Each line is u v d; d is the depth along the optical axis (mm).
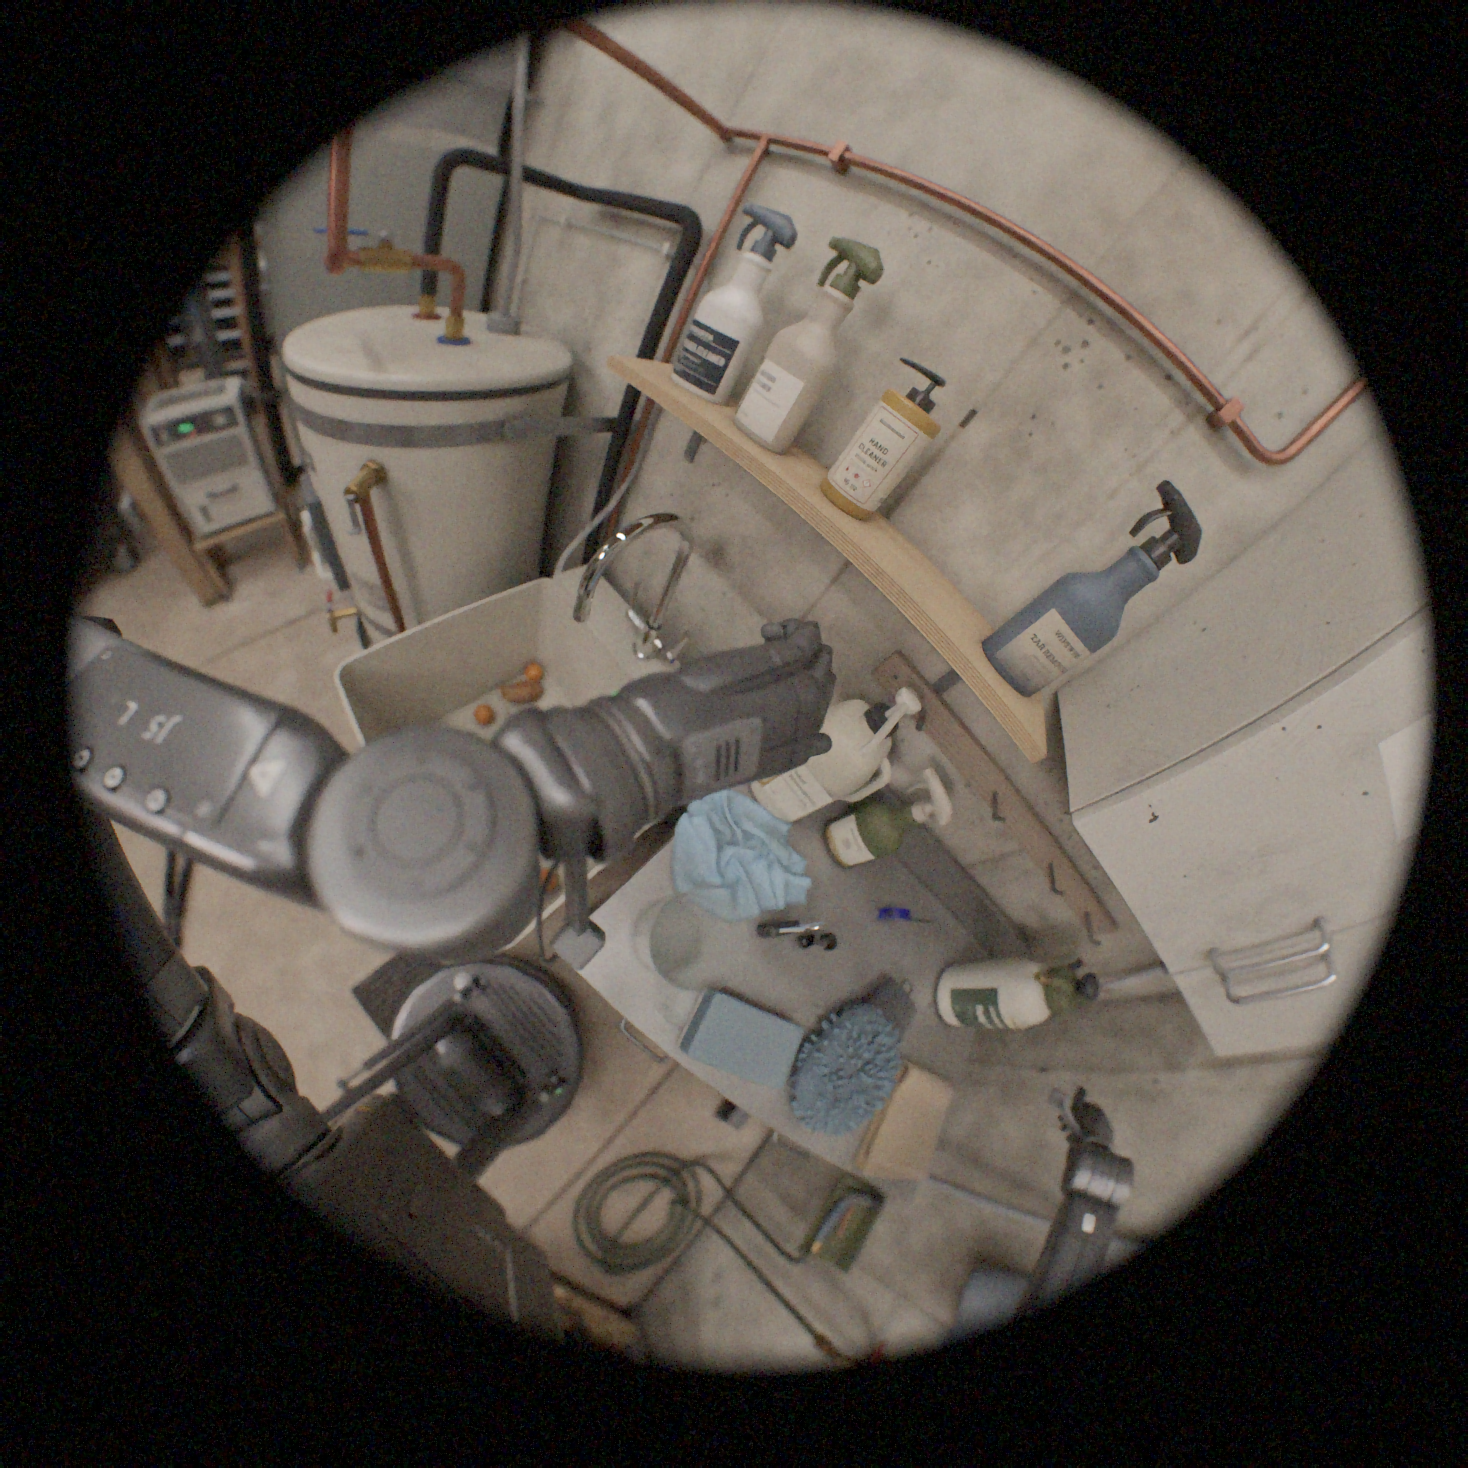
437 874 70
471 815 84
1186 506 206
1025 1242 231
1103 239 171
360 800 69
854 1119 352
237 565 903
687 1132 799
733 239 378
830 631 635
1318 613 121
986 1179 395
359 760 75
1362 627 83
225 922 465
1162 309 176
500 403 440
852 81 168
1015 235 208
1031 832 534
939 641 367
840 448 480
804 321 329
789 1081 403
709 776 165
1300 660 126
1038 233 205
